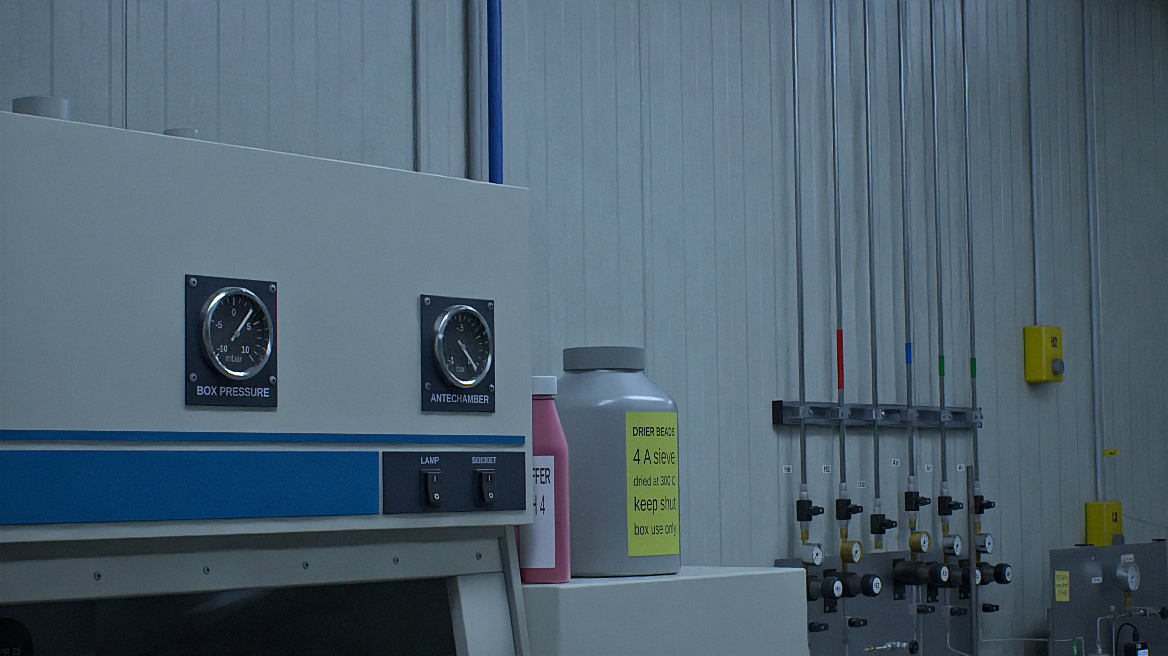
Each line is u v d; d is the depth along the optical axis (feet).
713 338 12.596
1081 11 16.547
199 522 6.303
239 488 6.418
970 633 14.716
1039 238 15.813
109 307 6.092
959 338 14.824
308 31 10.203
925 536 13.955
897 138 14.329
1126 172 17.009
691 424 12.384
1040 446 15.652
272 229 6.588
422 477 7.018
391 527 6.916
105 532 6.039
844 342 13.689
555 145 11.573
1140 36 17.344
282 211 6.624
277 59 10.039
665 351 12.230
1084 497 16.148
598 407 7.971
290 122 10.082
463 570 7.313
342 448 6.767
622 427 7.973
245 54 9.887
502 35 11.285
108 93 9.266
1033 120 15.706
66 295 5.979
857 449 13.740
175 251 6.288
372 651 7.837
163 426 6.219
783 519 13.054
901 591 14.035
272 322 6.556
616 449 7.960
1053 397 15.849
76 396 5.987
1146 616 15.438
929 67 14.706
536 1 11.515
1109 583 15.357
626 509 7.956
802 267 13.363
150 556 6.304
